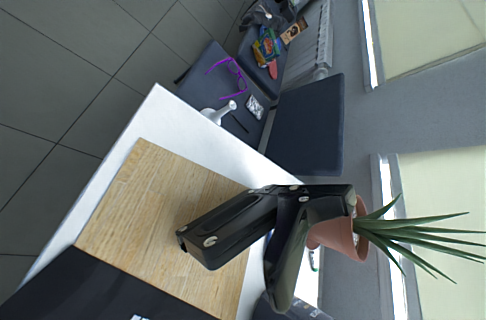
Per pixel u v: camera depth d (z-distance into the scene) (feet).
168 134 0.692
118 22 2.685
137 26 2.881
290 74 3.637
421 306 1.241
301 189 0.661
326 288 1.758
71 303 0.443
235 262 0.832
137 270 0.554
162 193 0.640
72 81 2.209
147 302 0.556
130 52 2.747
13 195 1.766
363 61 2.559
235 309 0.794
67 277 0.444
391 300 1.297
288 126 2.099
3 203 1.717
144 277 0.564
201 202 0.748
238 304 0.810
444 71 1.849
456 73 1.761
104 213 0.516
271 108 2.776
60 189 2.003
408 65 2.119
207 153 0.811
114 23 2.643
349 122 2.439
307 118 1.975
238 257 0.849
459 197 1.339
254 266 0.922
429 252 1.326
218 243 0.478
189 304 0.648
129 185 0.571
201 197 0.752
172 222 0.651
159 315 0.575
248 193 0.862
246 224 0.539
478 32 1.734
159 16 3.187
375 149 2.014
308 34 3.852
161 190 0.639
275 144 2.069
